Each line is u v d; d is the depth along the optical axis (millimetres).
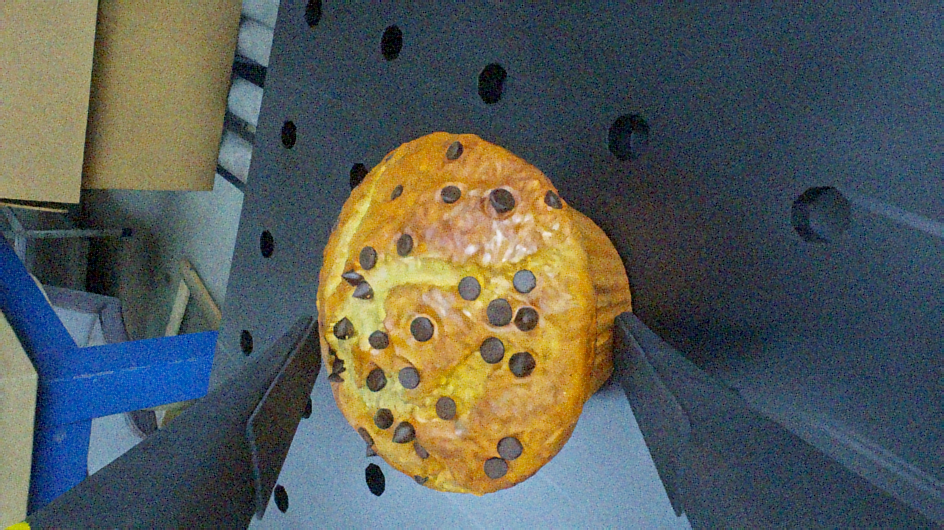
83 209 2806
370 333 153
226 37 667
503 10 213
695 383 128
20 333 536
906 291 143
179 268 2177
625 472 192
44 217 2706
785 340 160
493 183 152
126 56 615
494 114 218
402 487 258
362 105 263
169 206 2250
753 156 163
